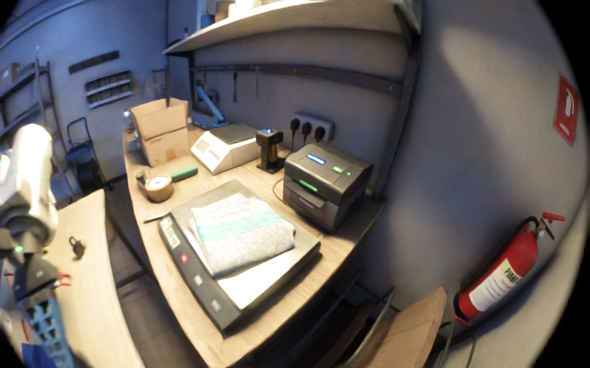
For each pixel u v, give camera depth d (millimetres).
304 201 547
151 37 1631
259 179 730
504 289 210
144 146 729
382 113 564
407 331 442
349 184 449
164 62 1938
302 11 384
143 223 496
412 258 637
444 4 242
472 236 416
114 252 1234
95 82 1299
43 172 134
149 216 524
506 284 207
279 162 776
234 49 979
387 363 370
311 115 789
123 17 1211
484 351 197
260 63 880
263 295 327
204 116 1178
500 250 267
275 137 700
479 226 390
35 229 94
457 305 379
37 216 99
